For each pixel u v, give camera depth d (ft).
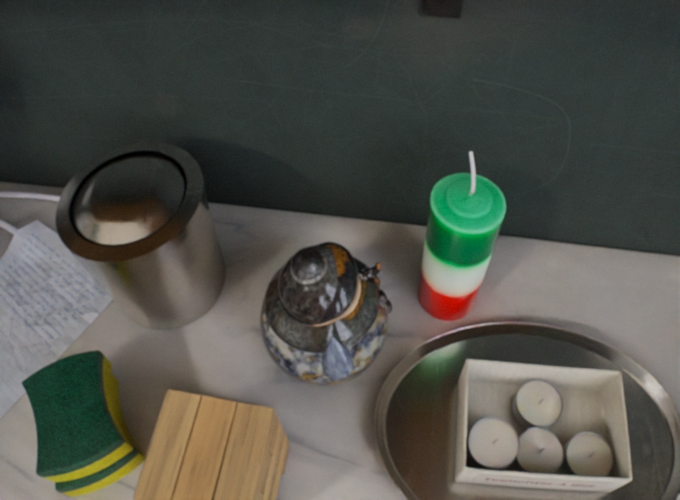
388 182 1.648
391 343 1.538
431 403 1.415
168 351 1.535
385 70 1.319
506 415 1.381
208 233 1.447
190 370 1.500
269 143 1.591
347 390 1.459
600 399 1.393
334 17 1.219
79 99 1.550
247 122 1.535
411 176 1.610
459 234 1.238
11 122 1.677
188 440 1.098
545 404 1.342
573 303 1.595
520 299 1.609
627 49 1.147
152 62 1.401
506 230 1.739
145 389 1.466
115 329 1.578
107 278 1.321
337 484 1.313
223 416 1.125
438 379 1.454
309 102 1.441
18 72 1.489
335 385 1.468
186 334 1.566
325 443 1.375
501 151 1.471
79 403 1.259
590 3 1.079
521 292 1.623
